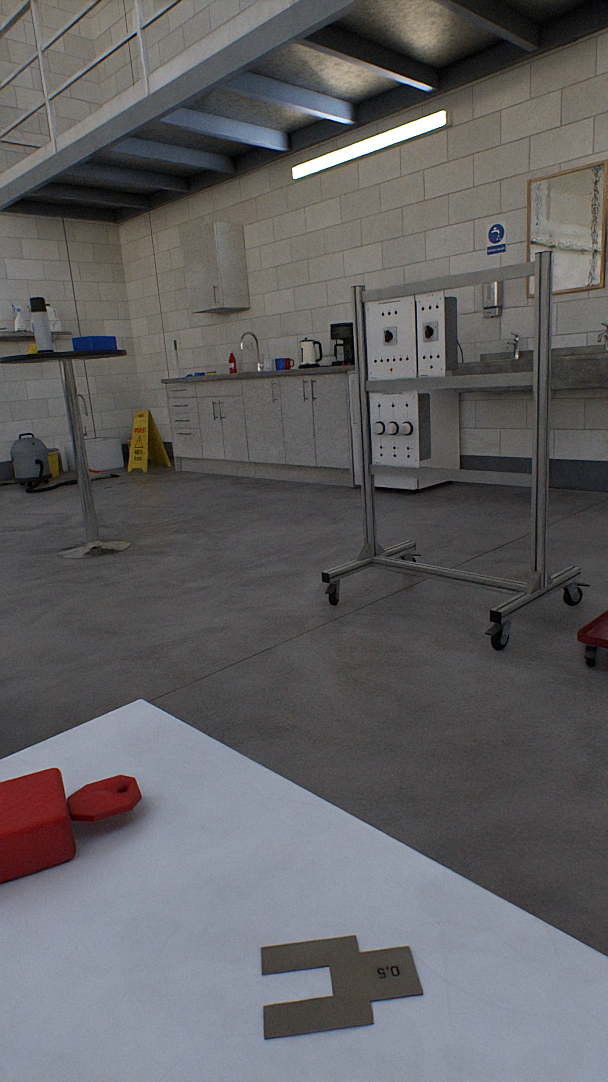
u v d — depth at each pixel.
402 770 1.570
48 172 5.700
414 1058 0.170
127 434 8.008
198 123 4.869
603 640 1.942
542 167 4.184
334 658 2.197
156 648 2.389
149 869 0.242
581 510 3.930
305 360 5.484
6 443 7.053
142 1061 0.174
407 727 1.752
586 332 4.222
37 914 0.225
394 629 2.397
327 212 5.449
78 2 6.967
